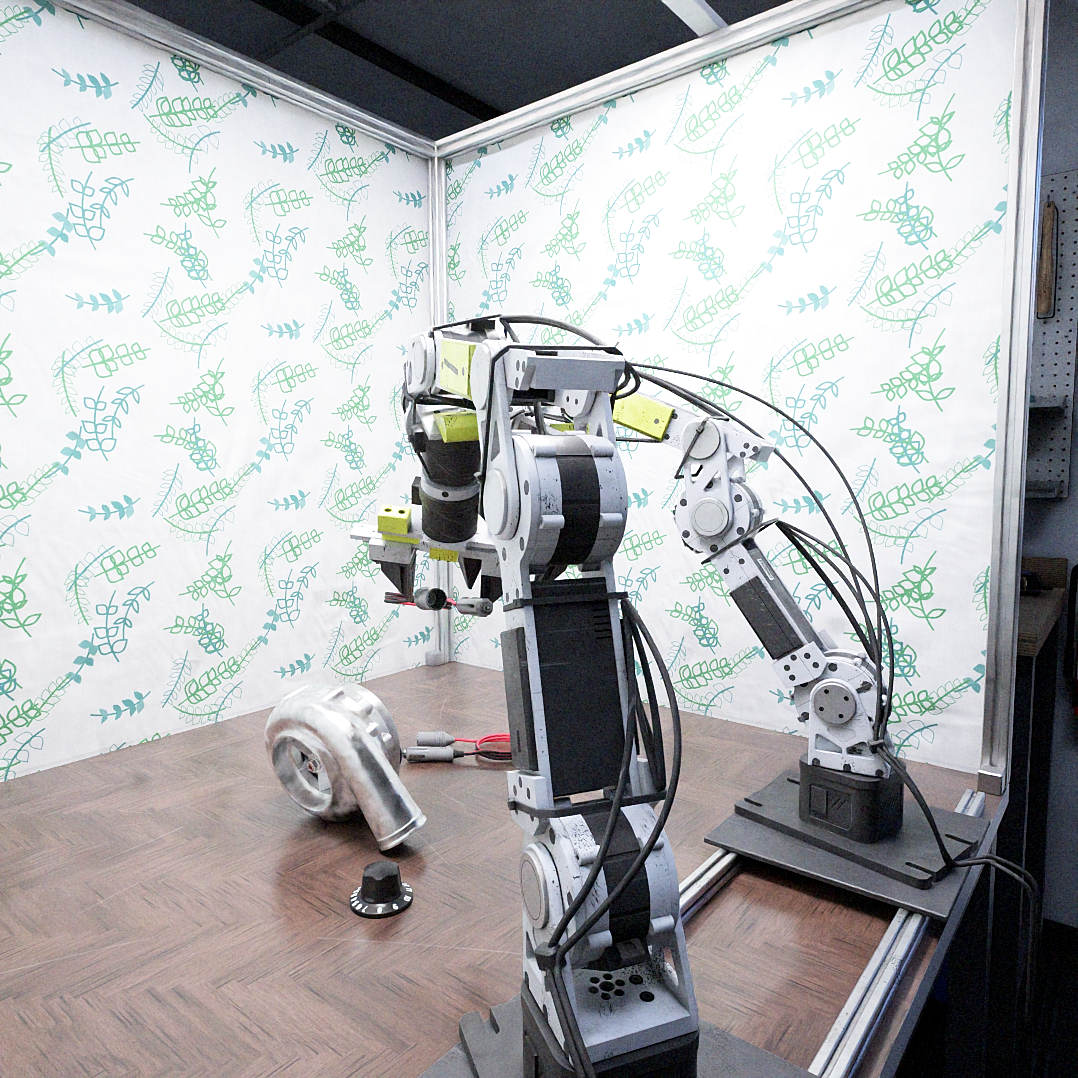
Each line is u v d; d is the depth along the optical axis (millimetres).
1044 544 1881
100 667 1102
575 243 1358
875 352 1057
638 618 462
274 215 1281
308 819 898
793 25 1074
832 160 1074
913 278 1021
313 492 1368
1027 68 907
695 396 922
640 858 393
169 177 1143
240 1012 579
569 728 453
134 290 1112
